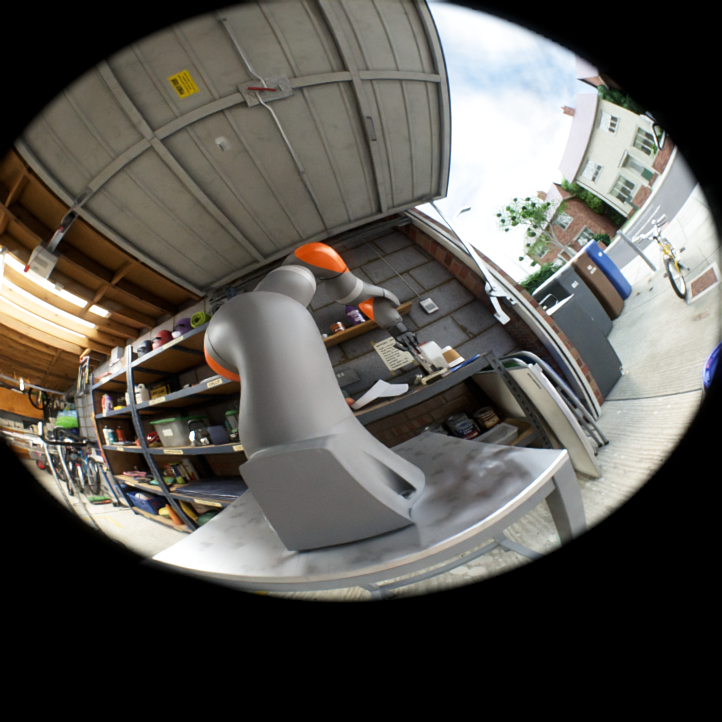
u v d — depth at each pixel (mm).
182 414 1041
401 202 1337
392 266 1411
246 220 1021
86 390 907
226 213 924
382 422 886
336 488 102
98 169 316
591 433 248
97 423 659
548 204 7118
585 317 731
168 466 695
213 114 416
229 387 929
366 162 948
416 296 1249
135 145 338
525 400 452
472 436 563
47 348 811
